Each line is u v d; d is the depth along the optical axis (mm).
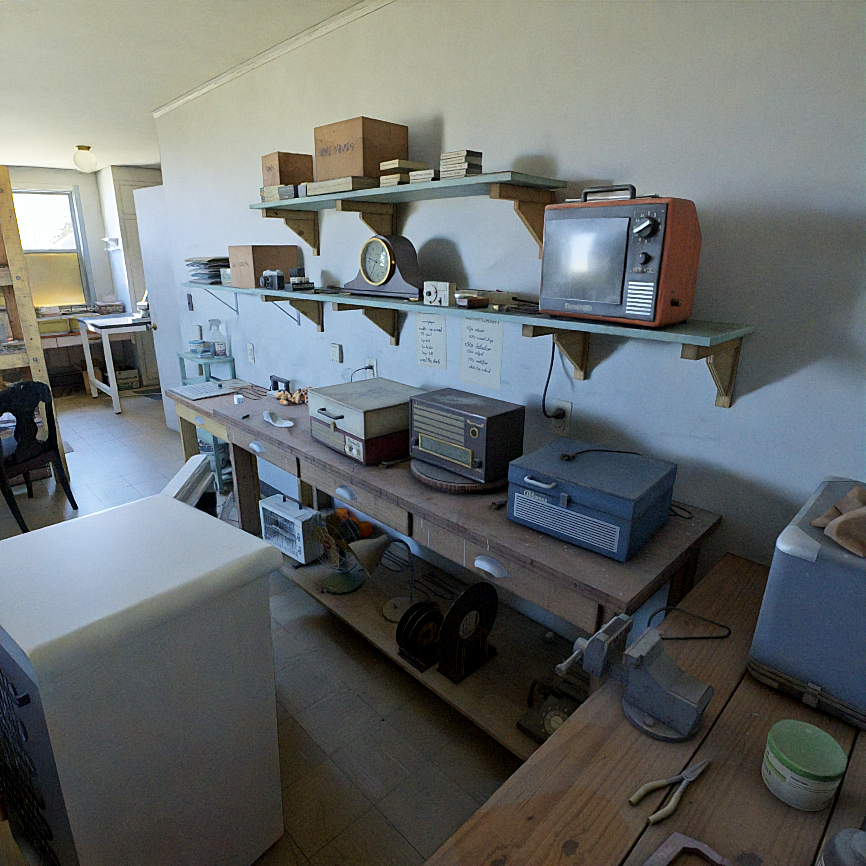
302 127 2464
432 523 1513
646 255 1146
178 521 1379
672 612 1238
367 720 1872
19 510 3045
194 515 1417
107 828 1020
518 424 1621
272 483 3490
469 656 1869
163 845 1137
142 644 1015
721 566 1420
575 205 1270
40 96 3117
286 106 2517
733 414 1415
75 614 984
